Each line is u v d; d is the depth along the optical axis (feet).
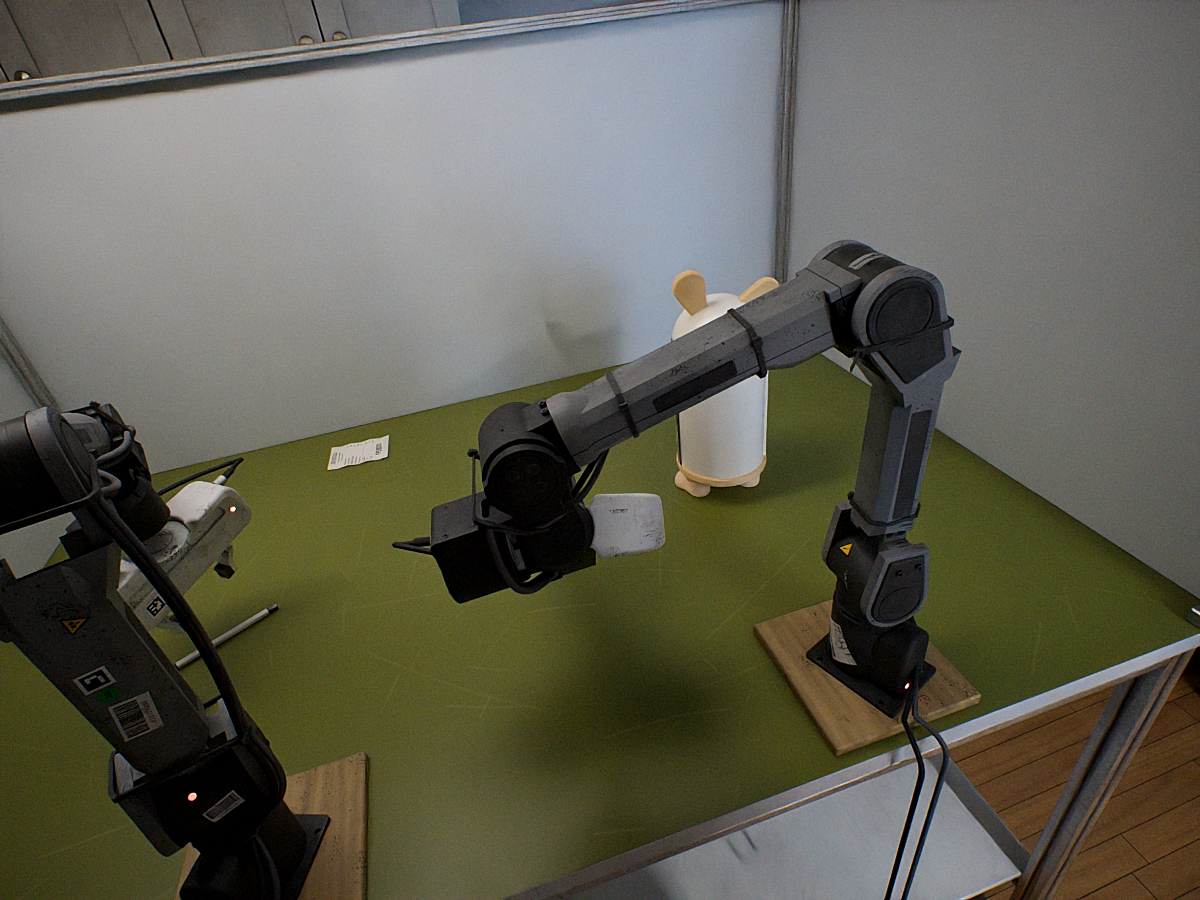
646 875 3.578
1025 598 2.394
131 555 1.242
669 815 1.880
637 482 3.293
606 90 3.612
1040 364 2.694
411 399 4.183
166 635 2.747
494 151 3.602
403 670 2.443
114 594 1.297
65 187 3.138
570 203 3.860
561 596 2.675
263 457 3.961
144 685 1.343
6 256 3.206
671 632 2.449
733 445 2.862
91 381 3.593
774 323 1.402
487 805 1.967
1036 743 4.695
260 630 2.708
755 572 2.664
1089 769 2.806
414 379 4.123
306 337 3.806
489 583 1.573
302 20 4.507
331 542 3.162
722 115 3.860
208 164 3.256
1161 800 4.280
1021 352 2.769
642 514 1.856
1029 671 2.139
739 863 3.576
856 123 3.411
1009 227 2.676
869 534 1.835
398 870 1.837
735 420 2.794
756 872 3.529
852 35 3.280
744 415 2.795
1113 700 2.579
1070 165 2.367
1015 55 2.467
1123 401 2.392
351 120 3.338
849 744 1.956
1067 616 2.306
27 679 2.624
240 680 2.492
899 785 3.832
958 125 2.795
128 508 2.074
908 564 1.799
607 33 3.475
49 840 2.033
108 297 3.417
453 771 2.073
